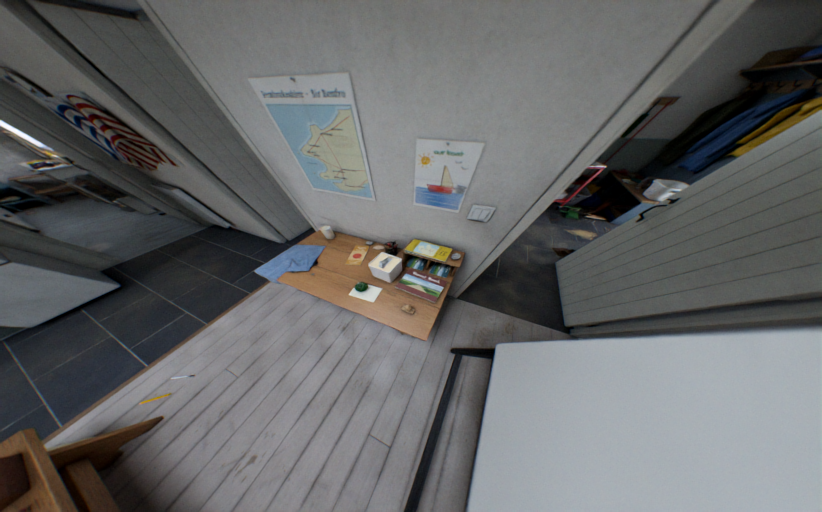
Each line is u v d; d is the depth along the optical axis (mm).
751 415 140
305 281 911
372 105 481
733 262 703
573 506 213
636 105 320
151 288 1667
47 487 583
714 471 143
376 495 792
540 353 390
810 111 1379
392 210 834
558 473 245
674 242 927
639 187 2317
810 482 112
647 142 2553
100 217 2677
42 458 638
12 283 1218
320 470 847
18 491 563
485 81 364
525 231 2325
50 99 995
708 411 159
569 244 2116
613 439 209
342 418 983
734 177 820
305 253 1056
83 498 664
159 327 1382
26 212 2805
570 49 296
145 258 1982
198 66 574
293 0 367
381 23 349
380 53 387
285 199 1916
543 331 1338
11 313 1258
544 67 322
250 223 1940
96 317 1449
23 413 1008
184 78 1049
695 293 764
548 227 2392
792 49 1549
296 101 548
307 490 804
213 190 1493
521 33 300
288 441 919
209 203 1869
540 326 1367
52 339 1318
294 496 792
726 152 1827
